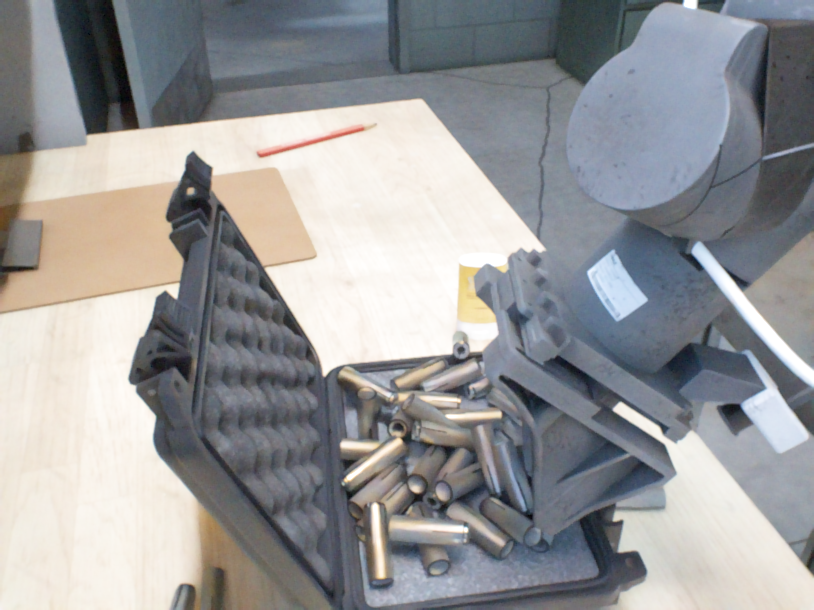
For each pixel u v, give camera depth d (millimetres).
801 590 483
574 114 281
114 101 3691
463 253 815
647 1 3393
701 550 508
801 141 266
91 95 3118
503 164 3082
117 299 753
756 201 274
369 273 785
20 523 533
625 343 334
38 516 538
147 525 530
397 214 886
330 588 382
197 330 354
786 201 279
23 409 627
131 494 553
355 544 427
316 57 4214
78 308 742
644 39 266
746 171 261
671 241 304
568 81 3855
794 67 258
